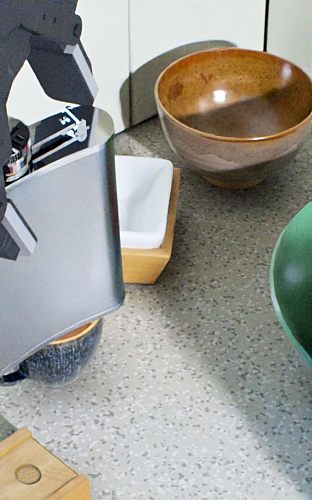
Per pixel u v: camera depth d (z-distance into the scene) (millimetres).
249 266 883
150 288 866
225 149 884
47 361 759
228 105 981
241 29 1030
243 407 784
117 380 802
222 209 930
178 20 974
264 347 823
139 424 774
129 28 947
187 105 969
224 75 975
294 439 764
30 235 484
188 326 838
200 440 764
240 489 735
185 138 895
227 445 761
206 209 930
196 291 864
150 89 994
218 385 798
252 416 778
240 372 807
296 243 785
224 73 974
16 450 733
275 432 768
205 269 881
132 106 992
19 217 472
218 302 856
